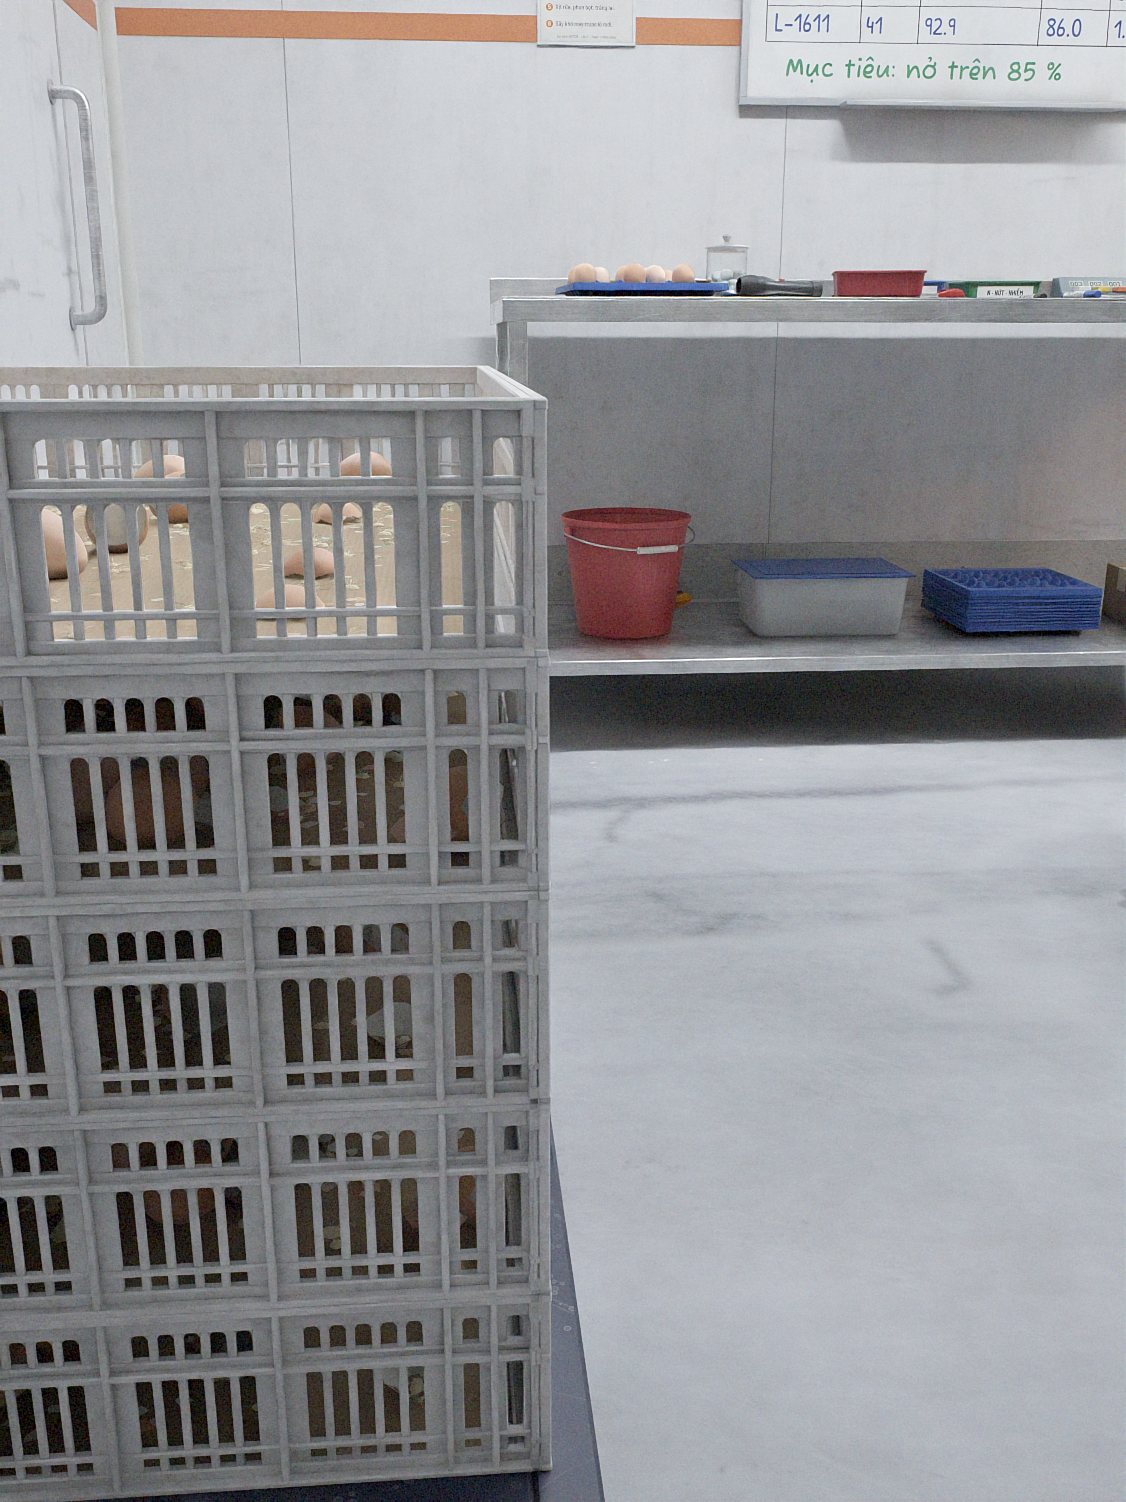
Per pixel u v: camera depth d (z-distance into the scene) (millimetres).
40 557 618
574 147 3225
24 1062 686
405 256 3262
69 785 649
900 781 2706
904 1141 1491
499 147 3212
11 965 671
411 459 619
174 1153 804
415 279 3279
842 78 3216
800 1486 1043
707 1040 1706
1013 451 3513
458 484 622
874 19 3186
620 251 3299
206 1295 732
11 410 593
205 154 3165
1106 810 2540
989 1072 1632
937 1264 1293
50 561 864
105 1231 718
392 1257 736
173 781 737
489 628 644
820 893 2159
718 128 3239
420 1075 706
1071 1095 1582
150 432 605
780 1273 1280
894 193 3313
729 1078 1618
